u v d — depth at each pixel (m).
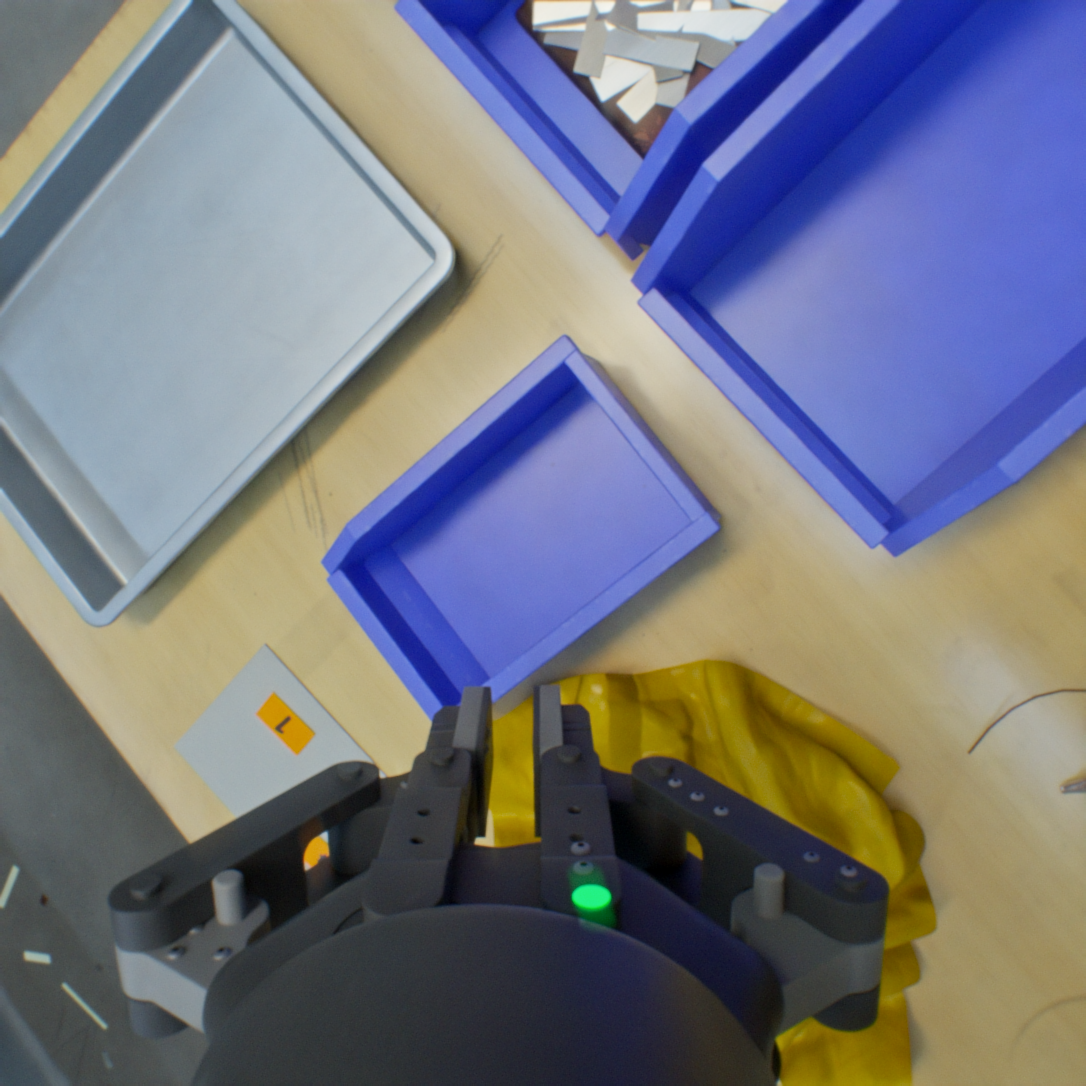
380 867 0.146
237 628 0.540
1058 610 0.434
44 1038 1.668
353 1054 0.088
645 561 0.404
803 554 0.461
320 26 0.502
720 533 0.470
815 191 0.440
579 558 0.480
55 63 1.516
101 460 0.549
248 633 0.538
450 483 0.473
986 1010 0.454
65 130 0.545
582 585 0.480
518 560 0.488
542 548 0.484
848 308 0.440
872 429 0.441
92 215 0.540
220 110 0.515
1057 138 0.413
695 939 0.141
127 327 0.539
